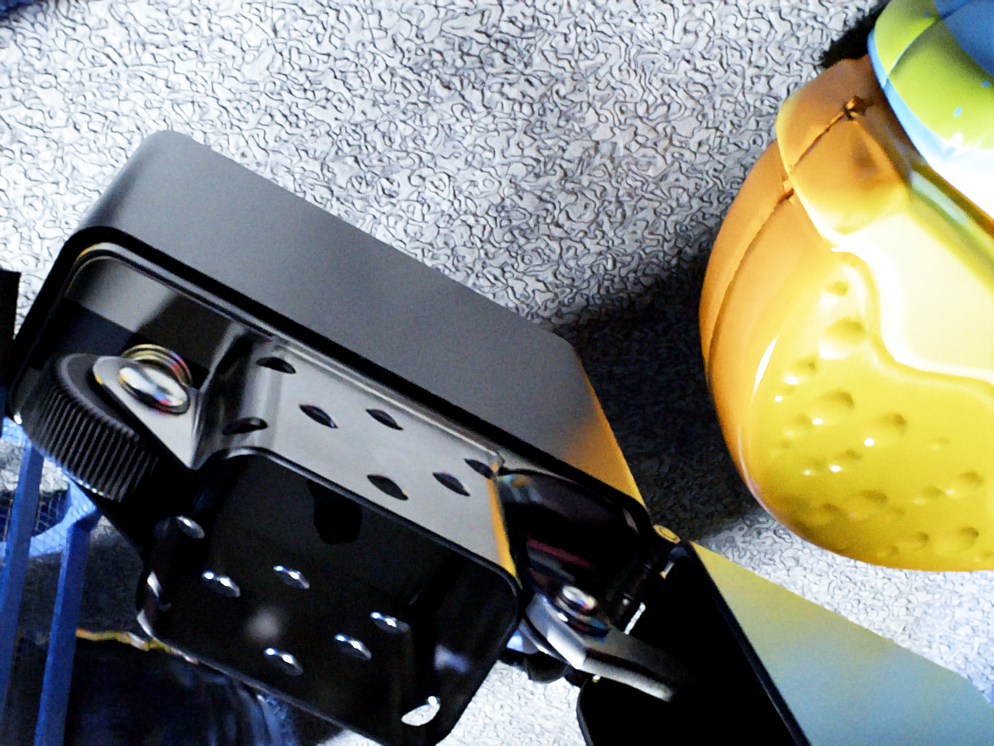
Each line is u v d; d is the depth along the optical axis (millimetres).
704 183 174
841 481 172
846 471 171
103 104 162
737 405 164
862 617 240
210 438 77
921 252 149
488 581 83
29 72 158
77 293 87
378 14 155
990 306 155
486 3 155
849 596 236
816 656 86
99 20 154
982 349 159
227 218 103
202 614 79
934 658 250
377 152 168
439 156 169
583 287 185
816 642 88
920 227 147
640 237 179
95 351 88
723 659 98
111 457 76
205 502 80
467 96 163
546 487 92
